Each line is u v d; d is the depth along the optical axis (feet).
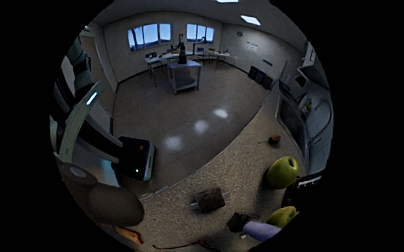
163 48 7.851
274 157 0.529
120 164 2.062
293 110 1.132
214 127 4.252
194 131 4.078
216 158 0.580
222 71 9.515
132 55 6.188
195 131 4.080
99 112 2.746
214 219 0.272
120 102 5.326
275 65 5.658
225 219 0.258
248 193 0.376
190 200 0.386
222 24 7.285
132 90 6.314
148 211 0.285
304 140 0.582
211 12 3.752
